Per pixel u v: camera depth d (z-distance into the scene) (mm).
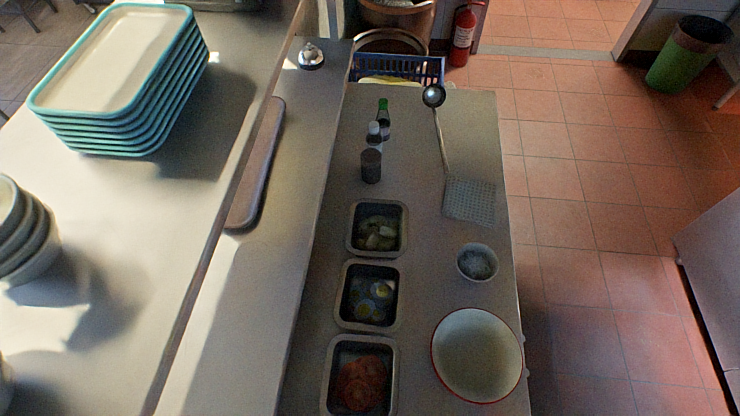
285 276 808
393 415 765
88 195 506
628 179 2168
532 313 1745
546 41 2897
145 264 451
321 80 1160
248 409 670
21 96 2574
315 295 971
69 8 3174
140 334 406
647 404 1539
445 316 853
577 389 1570
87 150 525
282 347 728
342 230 1075
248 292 789
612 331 1699
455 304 956
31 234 394
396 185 1162
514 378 801
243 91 620
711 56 2292
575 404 1540
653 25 2517
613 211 2049
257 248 845
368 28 2256
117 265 450
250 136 569
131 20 599
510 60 2771
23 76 2690
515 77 2666
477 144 1254
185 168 531
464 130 1289
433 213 1106
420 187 1158
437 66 2736
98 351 396
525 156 2266
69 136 506
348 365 855
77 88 510
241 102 605
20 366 388
